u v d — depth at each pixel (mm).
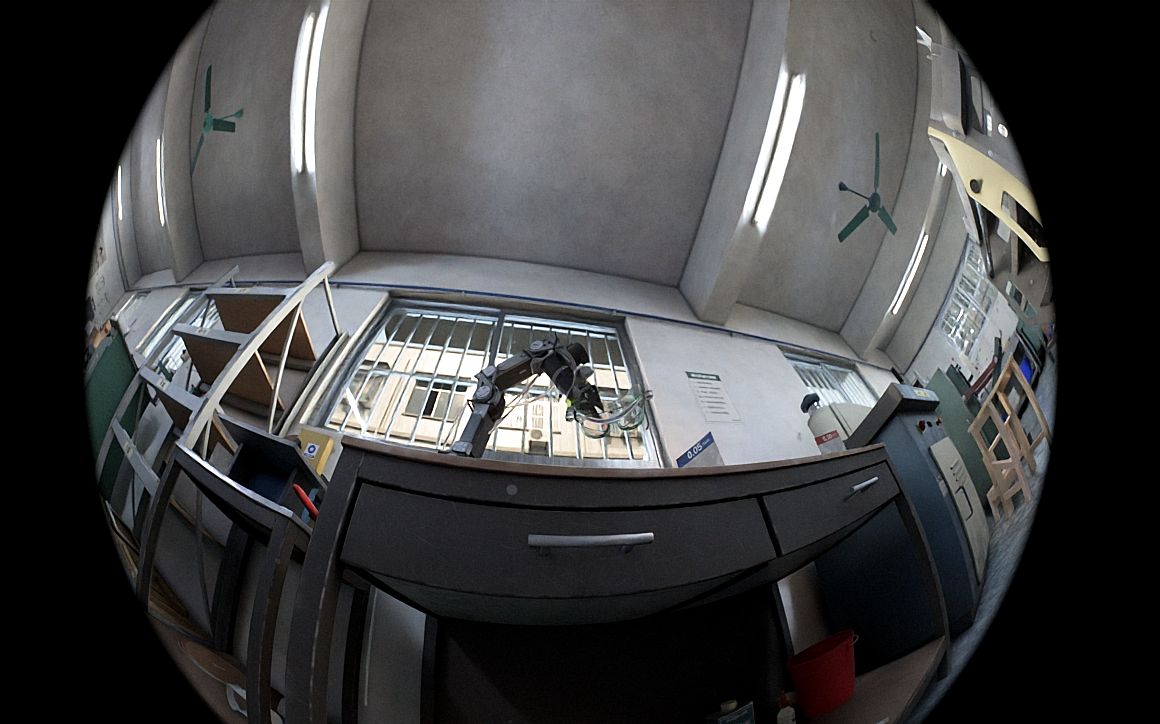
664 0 1230
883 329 2569
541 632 683
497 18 1329
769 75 1254
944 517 291
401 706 404
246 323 1034
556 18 1372
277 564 288
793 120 1358
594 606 372
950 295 1983
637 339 2006
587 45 1528
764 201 1723
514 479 365
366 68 1365
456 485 341
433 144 1915
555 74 1674
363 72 1380
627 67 1641
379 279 2024
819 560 788
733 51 1448
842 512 374
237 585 369
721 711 347
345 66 1181
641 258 2656
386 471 328
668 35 1440
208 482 293
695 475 409
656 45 1507
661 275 2766
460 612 461
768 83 1291
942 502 319
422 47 1381
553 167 2139
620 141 2023
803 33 876
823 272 2721
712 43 1434
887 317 2449
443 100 1704
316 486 614
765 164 1602
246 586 414
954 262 1771
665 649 665
